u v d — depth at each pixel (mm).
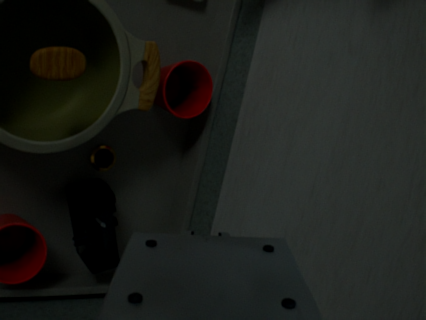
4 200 616
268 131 651
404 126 458
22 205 638
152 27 703
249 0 724
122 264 174
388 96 479
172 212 826
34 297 661
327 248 534
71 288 670
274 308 147
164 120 772
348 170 520
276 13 661
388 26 483
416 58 448
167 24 720
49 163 652
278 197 619
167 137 786
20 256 627
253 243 206
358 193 504
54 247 693
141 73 715
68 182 682
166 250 192
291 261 187
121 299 147
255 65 693
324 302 526
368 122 501
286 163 612
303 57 603
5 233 620
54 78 443
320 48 577
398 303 438
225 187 726
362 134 507
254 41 701
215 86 753
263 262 185
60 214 686
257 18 700
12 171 614
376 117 492
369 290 473
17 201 631
